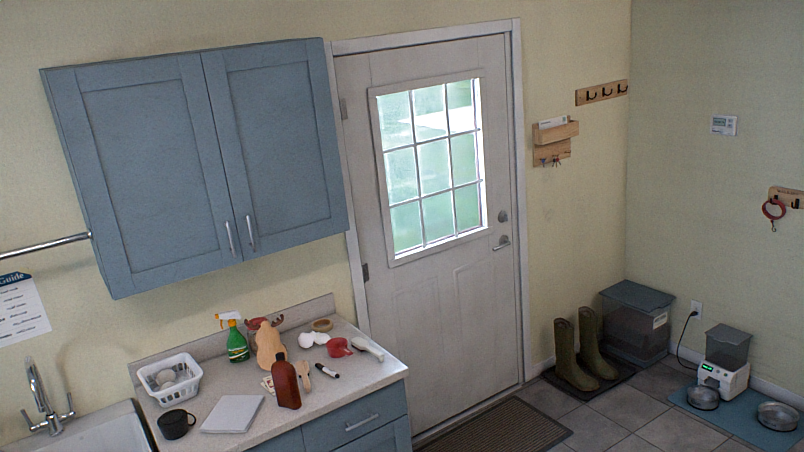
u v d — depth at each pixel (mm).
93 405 2332
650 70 3427
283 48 2070
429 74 2799
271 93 2094
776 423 3076
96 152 1836
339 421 2227
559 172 3426
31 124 2001
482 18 2882
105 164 1865
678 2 3182
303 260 2675
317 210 2300
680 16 3193
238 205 2118
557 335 3601
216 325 2526
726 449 3004
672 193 3524
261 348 2356
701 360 3655
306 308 2718
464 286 3238
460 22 2819
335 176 2298
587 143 3494
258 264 2562
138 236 1969
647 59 3424
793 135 2884
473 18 2854
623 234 3888
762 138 3009
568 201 3526
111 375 2341
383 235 2877
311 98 2178
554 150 3340
